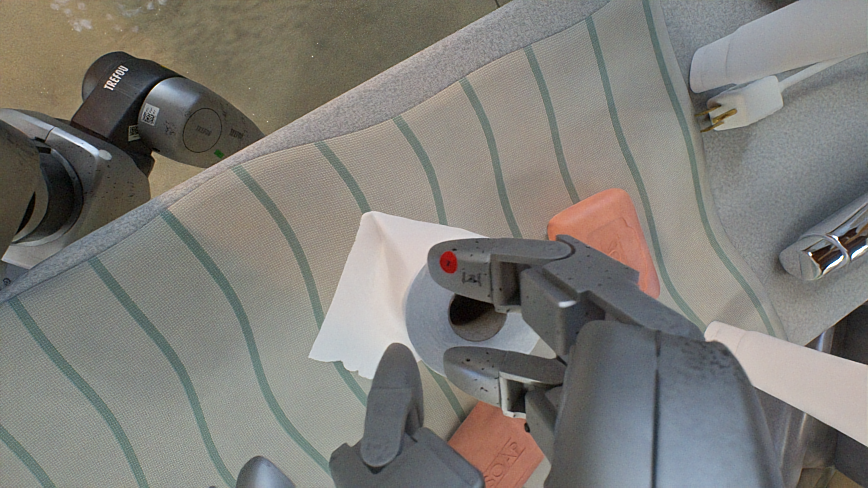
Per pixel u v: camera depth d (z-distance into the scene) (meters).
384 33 1.088
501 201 0.263
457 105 0.249
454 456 0.098
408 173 0.248
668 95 0.276
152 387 0.235
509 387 0.161
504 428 0.254
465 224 0.260
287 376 0.250
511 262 0.143
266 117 1.057
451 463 0.097
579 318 0.111
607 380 0.076
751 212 0.303
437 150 0.250
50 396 0.225
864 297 0.335
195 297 0.233
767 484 0.057
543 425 0.139
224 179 0.229
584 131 0.268
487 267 0.137
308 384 0.253
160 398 0.237
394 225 0.226
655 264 0.291
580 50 0.260
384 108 0.242
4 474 0.226
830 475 1.308
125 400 0.233
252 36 1.027
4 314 0.216
